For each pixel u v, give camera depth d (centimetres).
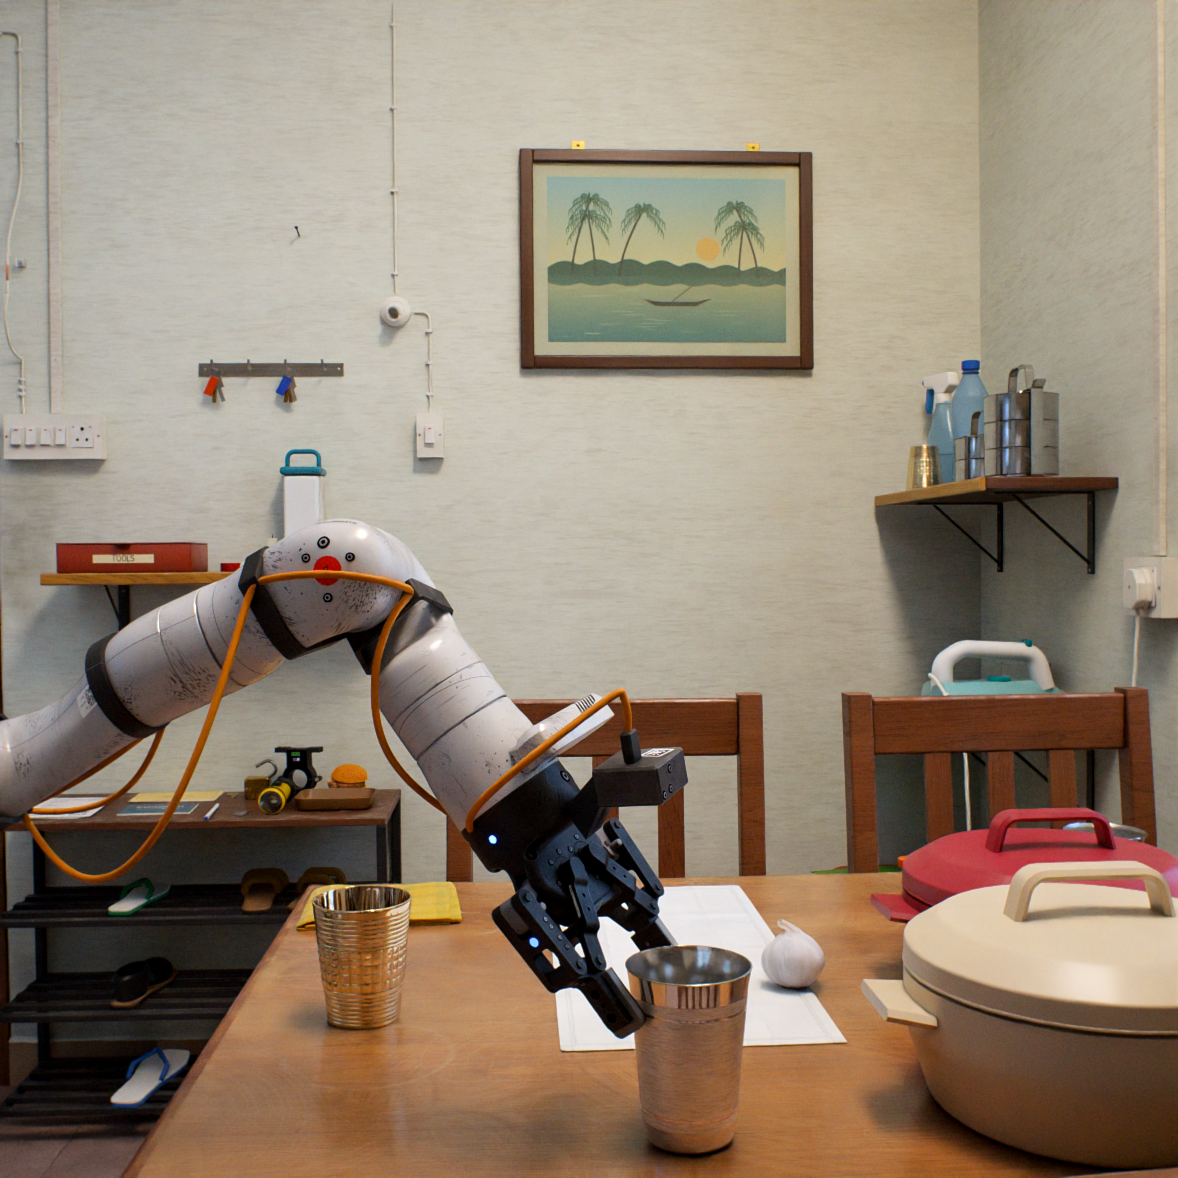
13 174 259.3
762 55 267.9
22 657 261.6
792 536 270.6
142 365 261.8
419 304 264.8
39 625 261.7
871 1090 82.0
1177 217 189.5
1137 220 201.9
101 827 233.3
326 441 264.3
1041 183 239.1
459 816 76.0
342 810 243.0
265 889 252.7
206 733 73.4
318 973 106.4
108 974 259.6
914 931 81.4
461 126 264.5
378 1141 75.2
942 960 75.9
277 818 235.7
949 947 76.6
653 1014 72.6
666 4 266.4
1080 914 78.8
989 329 266.7
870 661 272.2
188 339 262.2
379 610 77.2
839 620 271.6
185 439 262.6
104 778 263.2
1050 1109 70.6
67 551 243.9
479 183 265.0
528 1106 80.0
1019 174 249.5
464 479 266.2
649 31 266.3
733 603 270.2
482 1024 94.4
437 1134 76.1
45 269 260.1
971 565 273.1
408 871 267.4
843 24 268.7
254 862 265.4
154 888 248.7
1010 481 208.3
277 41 261.9
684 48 266.9
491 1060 87.5
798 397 270.0
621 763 73.4
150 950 264.6
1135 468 203.8
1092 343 218.6
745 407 269.4
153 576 243.2
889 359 271.0
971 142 270.9
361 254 263.9
